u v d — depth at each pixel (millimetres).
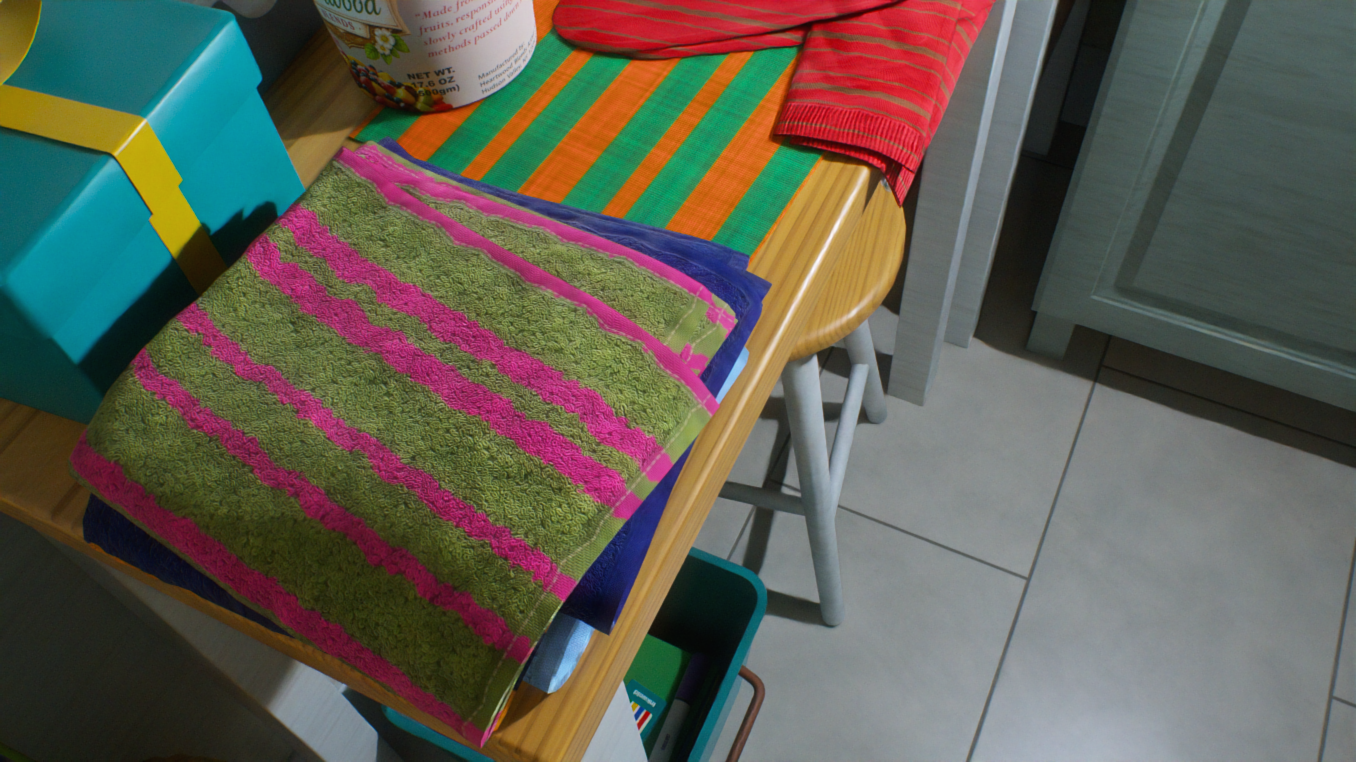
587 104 524
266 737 953
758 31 539
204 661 716
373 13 476
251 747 937
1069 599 1163
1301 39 869
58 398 424
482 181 499
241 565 348
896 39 527
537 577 328
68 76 403
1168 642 1131
